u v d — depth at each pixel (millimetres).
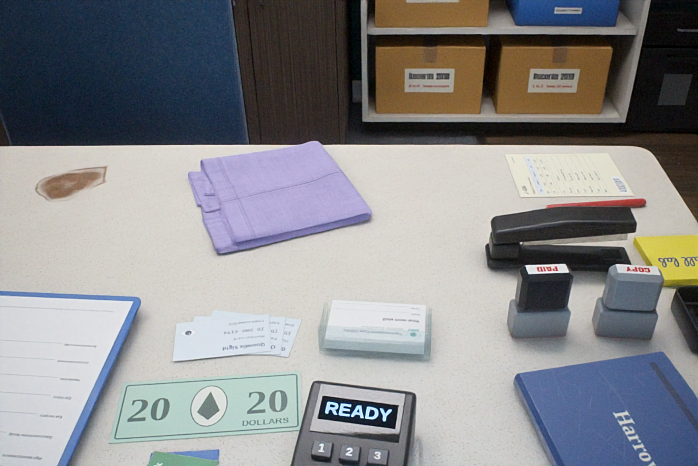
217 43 1020
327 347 629
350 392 524
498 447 540
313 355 628
